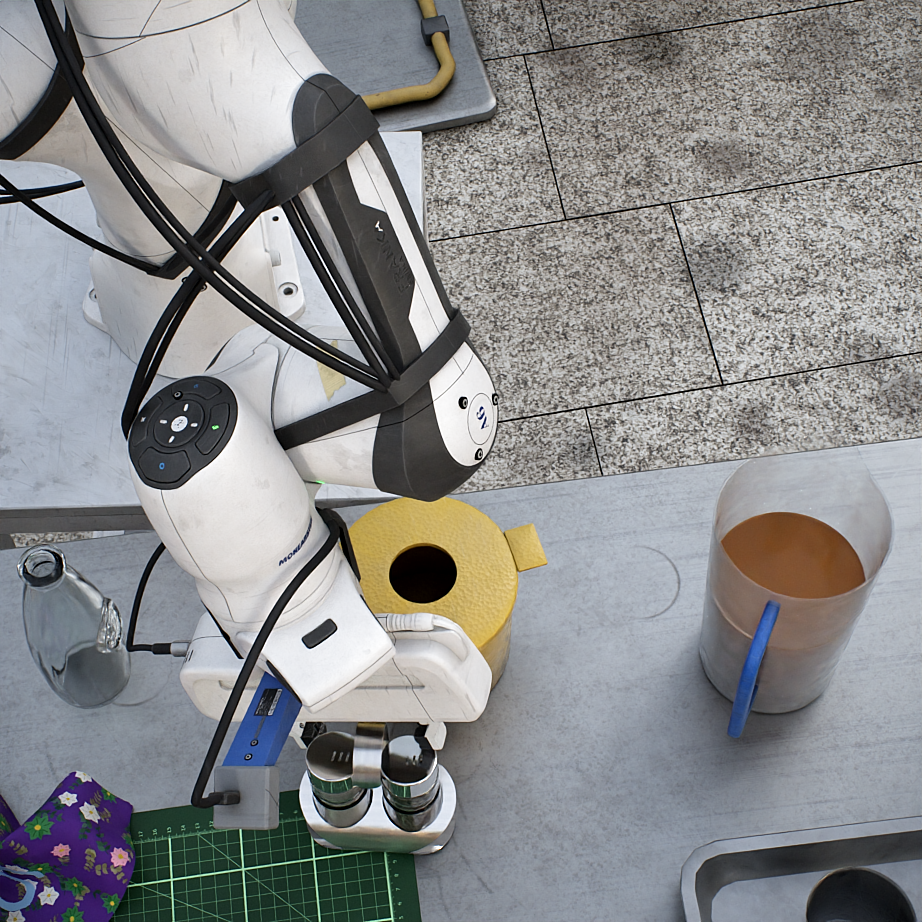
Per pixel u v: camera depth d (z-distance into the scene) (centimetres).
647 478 150.4
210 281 99.7
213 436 105.0
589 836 135.7
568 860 134.8
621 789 137.4
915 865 134.1
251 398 109.0
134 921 133.0
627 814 136.5
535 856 135.0
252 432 106.3
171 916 133.1
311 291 163.5
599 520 148.5
